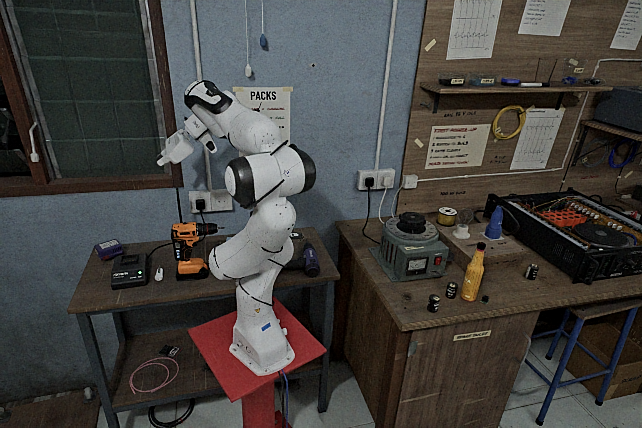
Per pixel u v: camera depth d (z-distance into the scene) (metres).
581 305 1.765
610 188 2.353
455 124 1.896
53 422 1.865
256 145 0.936
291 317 1.450
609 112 1.952
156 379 1.740
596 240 1.660
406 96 1.789
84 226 1.681
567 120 2.053
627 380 2.082
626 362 2.193
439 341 1.475
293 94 1.656
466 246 1.644
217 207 1.754
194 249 1.727
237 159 0.898
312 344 1.337
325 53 1.616
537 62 1.860
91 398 1.978
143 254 1.582
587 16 1.821
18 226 1.614
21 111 1.460
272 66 1.586
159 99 1.589
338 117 1.751
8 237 1.623
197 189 1.733
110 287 1.475
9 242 1.633
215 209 1.756
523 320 1.547
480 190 2.114
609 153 2.228
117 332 1.896
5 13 1.357
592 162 2.226
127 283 1.461
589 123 2.026
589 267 1.539
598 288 1.558
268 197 0.923
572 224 1.878
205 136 1.289
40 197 1.590
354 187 1.930
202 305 2.011
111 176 1.696
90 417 1.892
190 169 1.686
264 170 0.894
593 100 2.039
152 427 1.878
